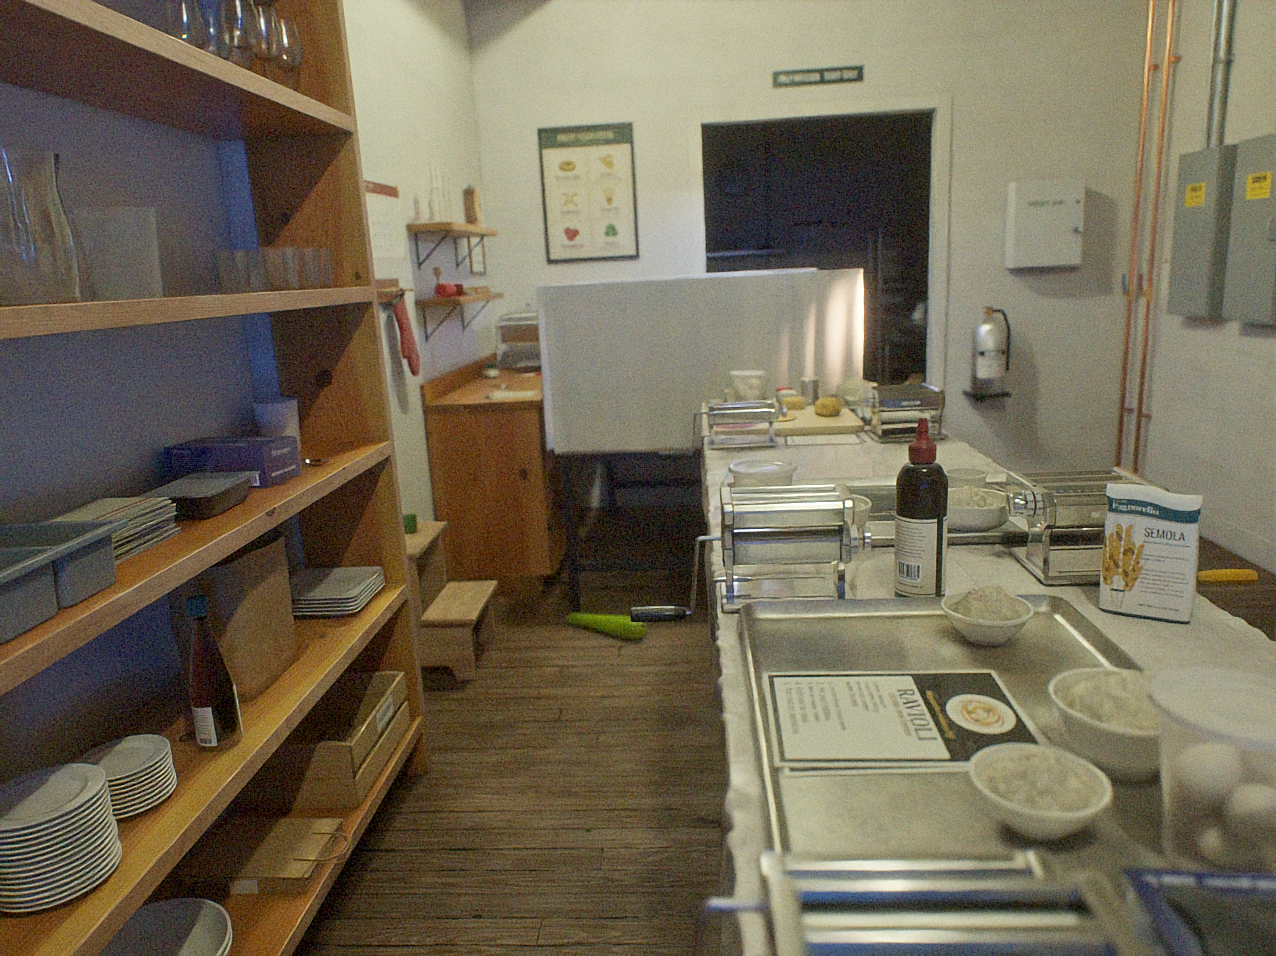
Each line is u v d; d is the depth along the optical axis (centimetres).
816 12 484.6
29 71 148.6
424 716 263.2
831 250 905.0
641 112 501.7
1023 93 487.3
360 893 214.5
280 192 229.1
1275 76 374.9
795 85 493.2
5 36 128.5
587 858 222.7
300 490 188.3
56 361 167.8
